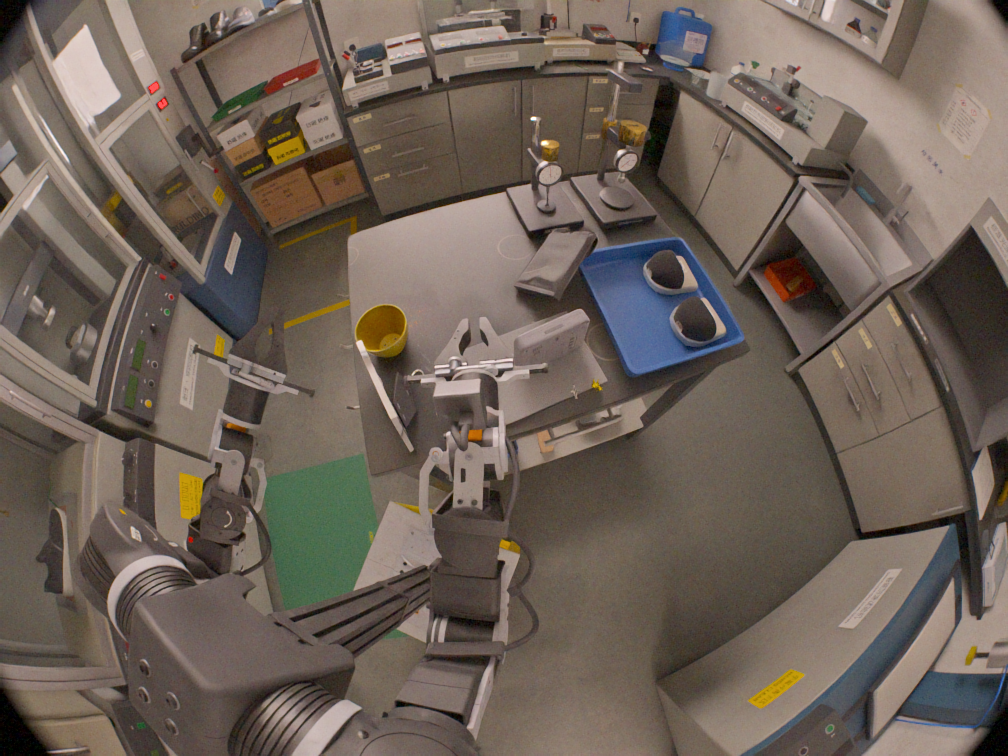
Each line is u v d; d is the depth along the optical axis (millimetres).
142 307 815
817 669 458
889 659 310
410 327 681
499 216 815
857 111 805
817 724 269
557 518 1242
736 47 1278
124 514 159
